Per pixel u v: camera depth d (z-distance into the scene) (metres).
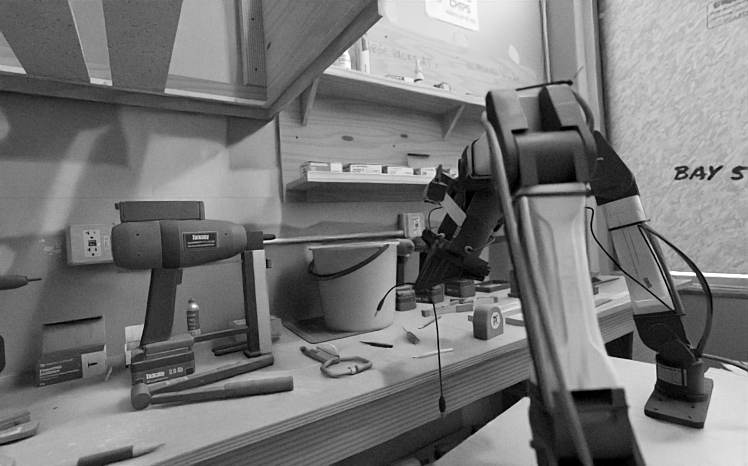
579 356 0.341
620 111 1.974
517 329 0.981
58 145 0.938
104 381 0.793
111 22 0.696
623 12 1.933
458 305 1.229
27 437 0.569
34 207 0.909
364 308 1.047
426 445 1.570
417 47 1.580
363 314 1.048
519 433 0.549
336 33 0.784
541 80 2.110
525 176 0.371
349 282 1.038
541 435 0.341
